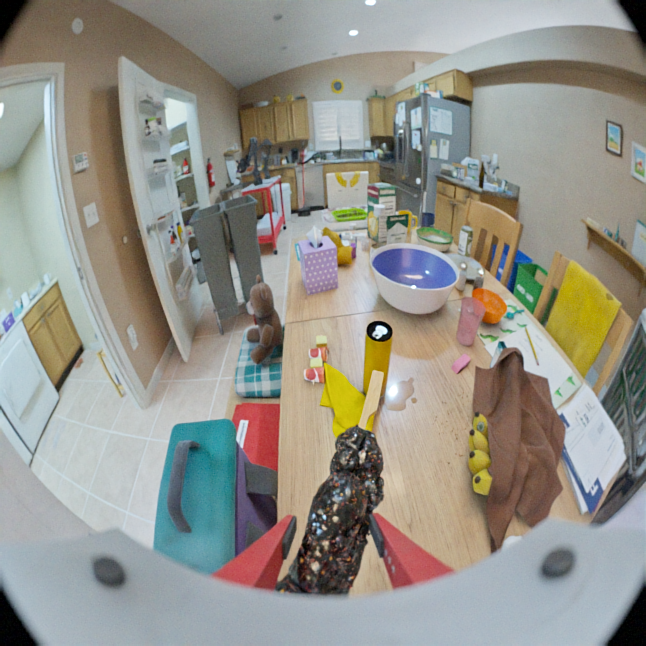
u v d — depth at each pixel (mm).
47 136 391
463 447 350
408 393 464
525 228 1706
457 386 455
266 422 759
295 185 4672
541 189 1369
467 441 357
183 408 1373
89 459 933
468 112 2084
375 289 787
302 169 4505
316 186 4702
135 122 961
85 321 1720
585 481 174
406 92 3137
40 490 269
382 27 2583
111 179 1005
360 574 232
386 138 4814
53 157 469
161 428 1238
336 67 3951
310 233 758
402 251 786
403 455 365
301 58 3490
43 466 687
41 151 732
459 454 340
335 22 2312
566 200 1087
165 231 1558
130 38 737
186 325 1815
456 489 297
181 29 1260
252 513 322
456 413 407
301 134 4412
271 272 2810
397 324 638
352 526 90
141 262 1436
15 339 693
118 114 925
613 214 590
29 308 950
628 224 449
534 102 1092
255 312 815
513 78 1219
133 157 994
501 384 393
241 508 284
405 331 613
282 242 3607
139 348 1364
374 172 4639
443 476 321
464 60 1695
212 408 1380
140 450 1092
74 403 1276
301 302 762
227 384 1534
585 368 375
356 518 94
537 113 1112
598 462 177
